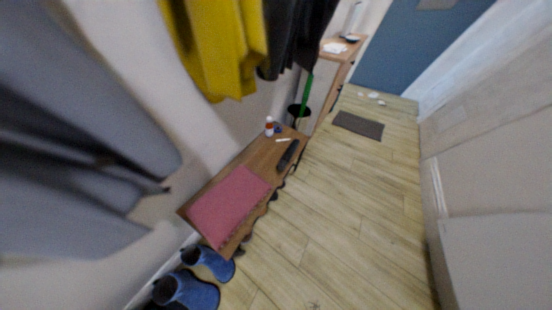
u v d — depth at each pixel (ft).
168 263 2.325
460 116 4.317
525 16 4.918
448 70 6.199
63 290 1.316
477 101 4.194
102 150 0.695
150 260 1.968
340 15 3.809
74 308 1.485
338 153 4.588
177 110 1.252
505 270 2.070
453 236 2.603
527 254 2.014
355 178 4.012
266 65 1.202
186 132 1.428
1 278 1.020
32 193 0.501
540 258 1.948
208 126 1.632
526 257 2.010
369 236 3.100
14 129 0.517
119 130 0.608
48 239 0.595
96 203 0.642
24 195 0.495
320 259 2.773
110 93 0.572
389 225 3.281
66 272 1.252
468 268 2.306
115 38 0.839
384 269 2.784
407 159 4.615
